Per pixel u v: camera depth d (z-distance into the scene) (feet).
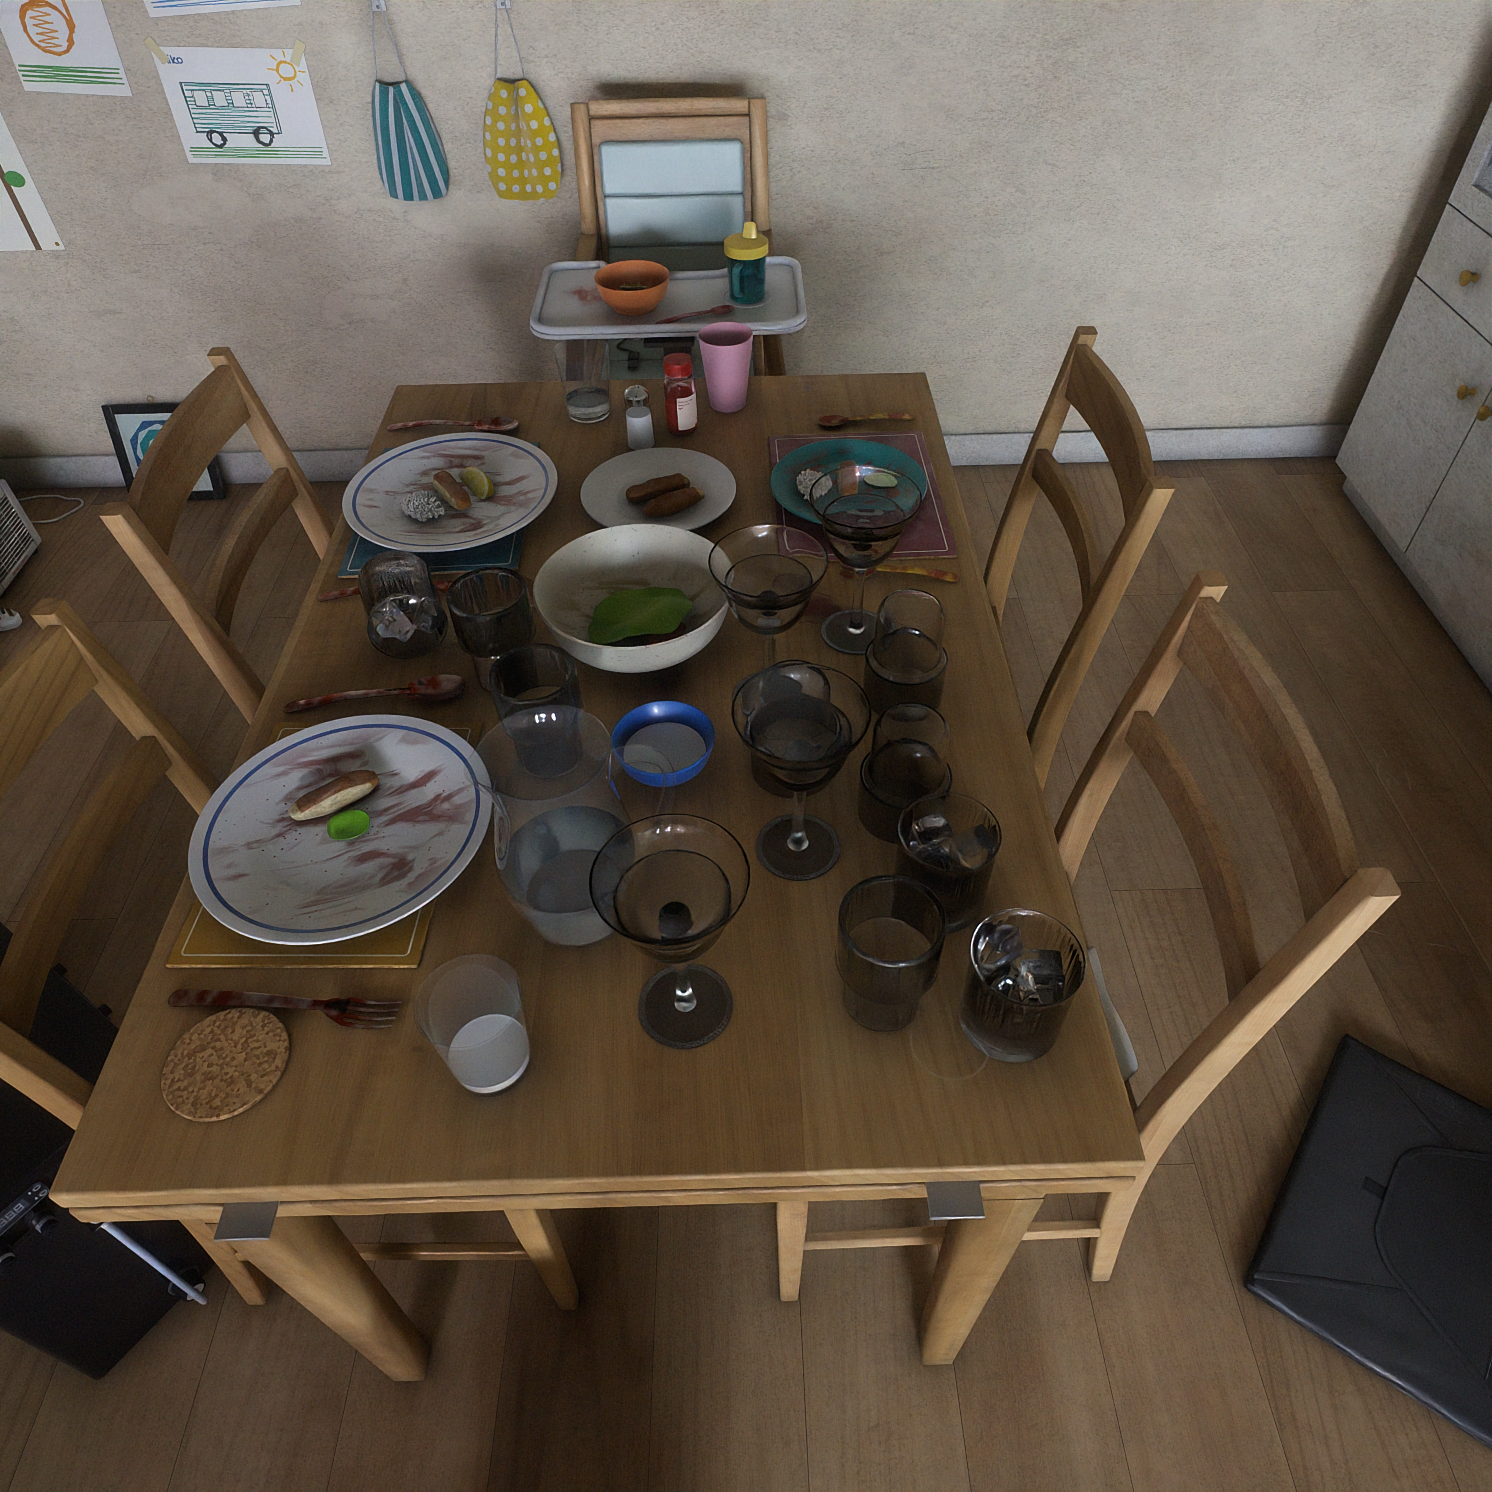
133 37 6.753
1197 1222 4.774
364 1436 4.247
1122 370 8.569
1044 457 4.890
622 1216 4.826
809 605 3.971
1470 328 6.974
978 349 8.409
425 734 3.415
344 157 7.289
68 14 6.653
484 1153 2.550
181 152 7.242
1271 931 5.833
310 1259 3.255
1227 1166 4.946
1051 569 8.108
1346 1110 5.044
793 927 2.984
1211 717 6.984
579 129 6.412
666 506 4.300
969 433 8.940
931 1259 4.681
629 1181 2.510
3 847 6.364
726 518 4.373
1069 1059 2.697
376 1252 4.126
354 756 3.389
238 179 7.374
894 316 8.198
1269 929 5.842
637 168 6.538
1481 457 6.903
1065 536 8.401
